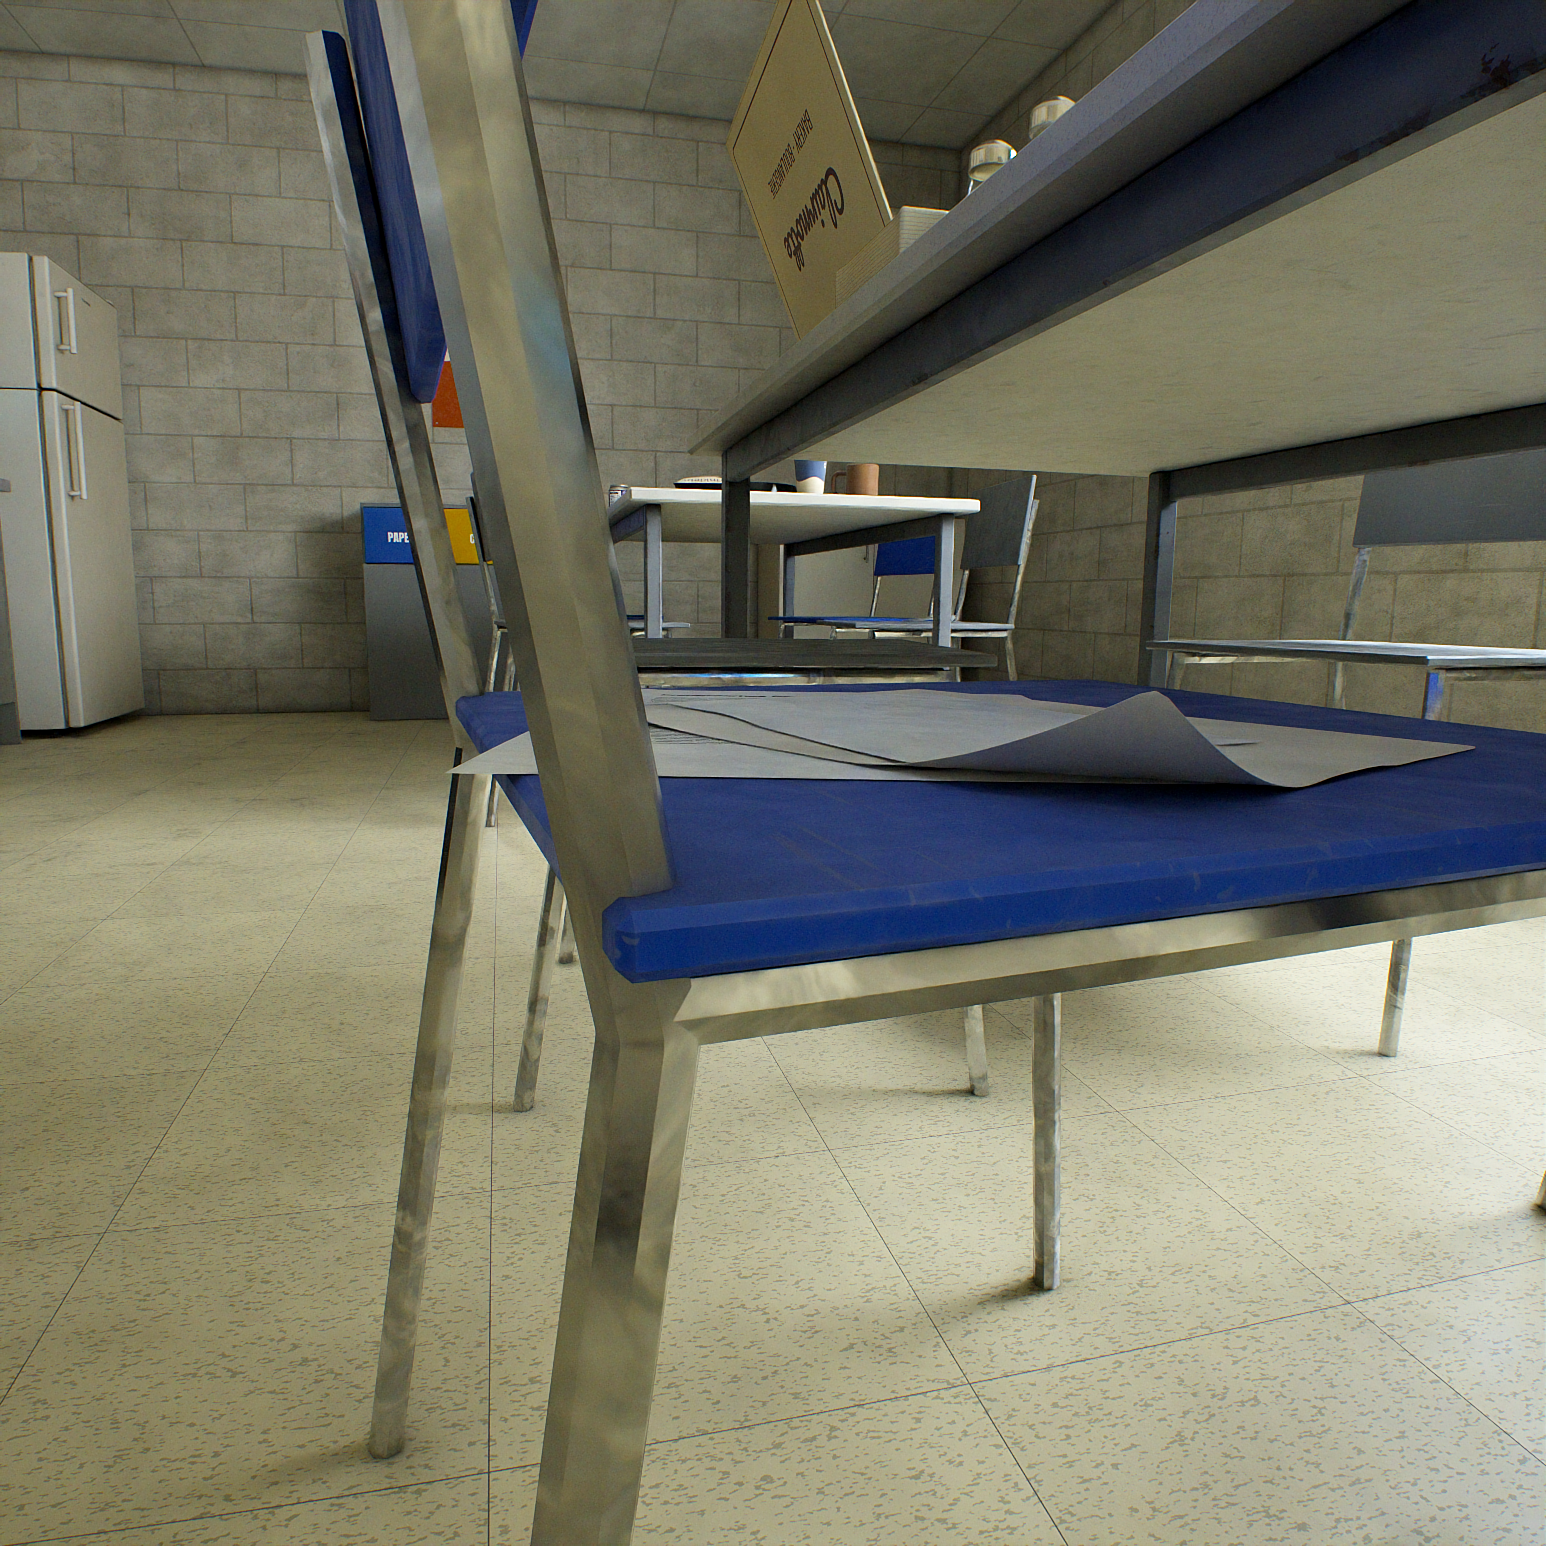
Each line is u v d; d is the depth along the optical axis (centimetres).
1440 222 53.7
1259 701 53.8
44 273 346.0
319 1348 68.6
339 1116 100.4
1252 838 21.8
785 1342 70.1
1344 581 276.1
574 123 450.0
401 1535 54.5
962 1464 59.8
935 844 21.1
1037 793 26.8
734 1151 95.0
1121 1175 91.1
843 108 96.5
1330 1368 67.2
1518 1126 99.0
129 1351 67.6
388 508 420.0
